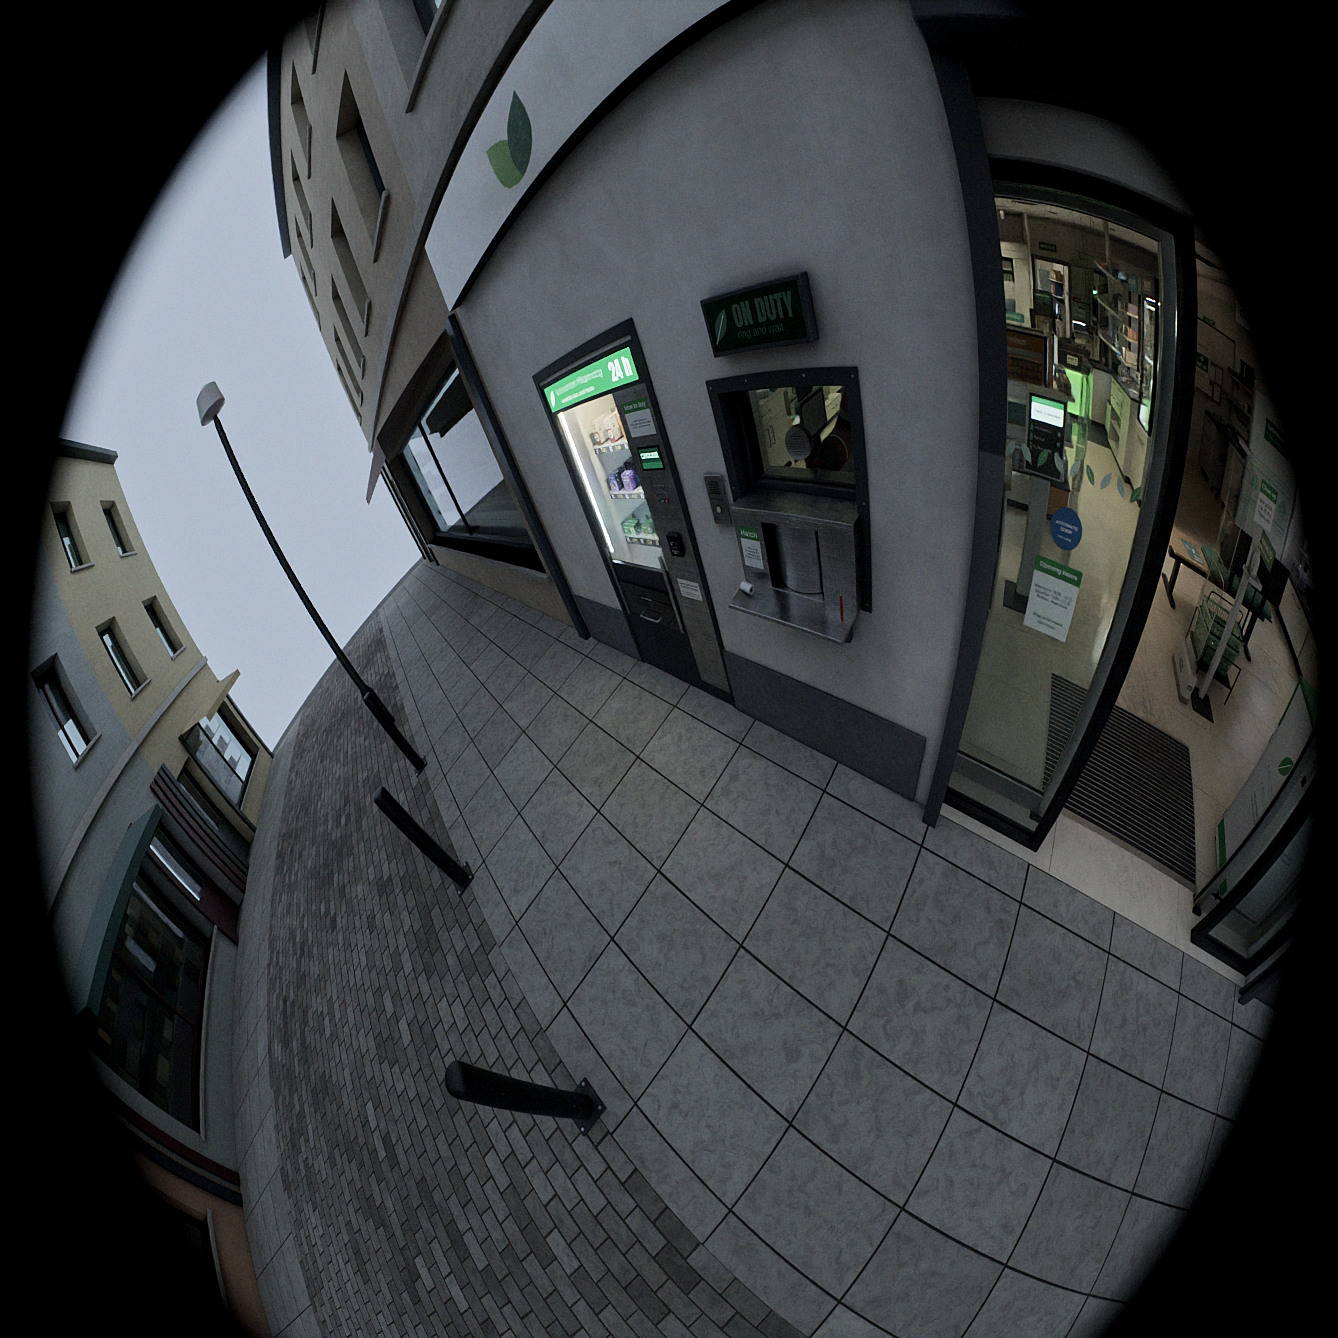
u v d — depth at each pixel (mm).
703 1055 1533
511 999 1965
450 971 2186
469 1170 1374
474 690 4139
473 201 1179
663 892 2088
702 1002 1681
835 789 2064
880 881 1691
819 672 1872
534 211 1182
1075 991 938
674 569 2240
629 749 2788
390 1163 1397
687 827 2274
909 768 1728
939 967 1352
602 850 2379
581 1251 1072
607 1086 1558
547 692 3553
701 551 1984
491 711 3747
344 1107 1654
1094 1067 700
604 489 2539
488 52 524
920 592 1222
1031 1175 632
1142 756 1194
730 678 2471
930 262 594
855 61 321
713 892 1992
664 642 2840
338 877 3215
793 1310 731
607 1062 1631
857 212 630
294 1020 2224
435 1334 686
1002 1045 1023
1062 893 1197
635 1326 808
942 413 827
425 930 2448
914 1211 816
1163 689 1243
